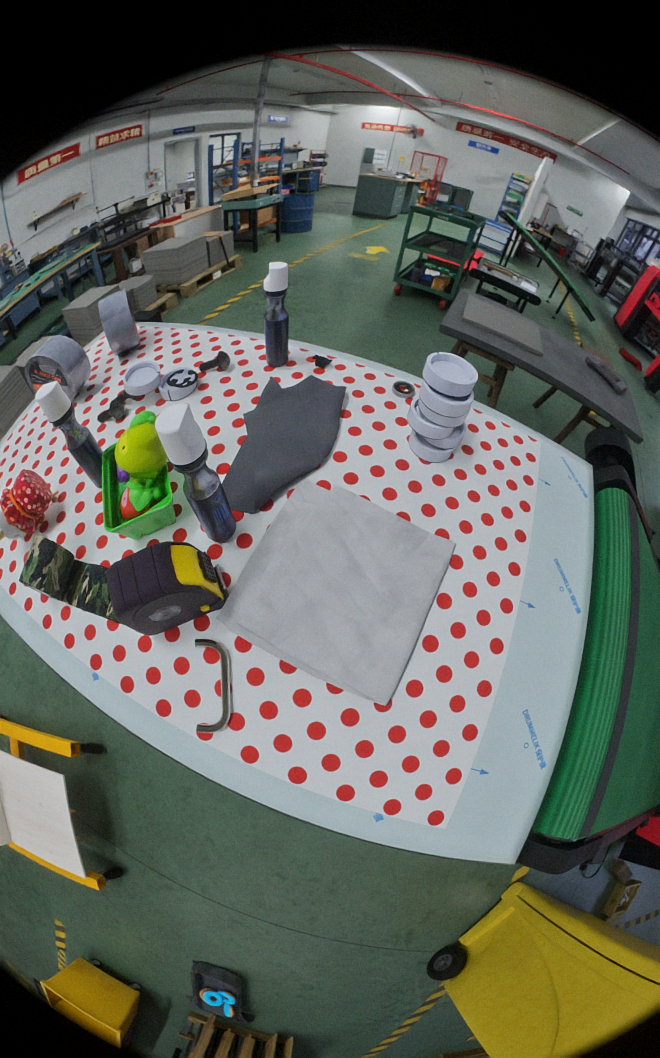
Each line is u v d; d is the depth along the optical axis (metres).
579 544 0.387
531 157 2.621
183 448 0.198
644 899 0.848
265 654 0.300
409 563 0.341
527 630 0.339
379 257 2.592
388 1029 0.527
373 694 0.288
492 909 0.886
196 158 2.046
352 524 0.349
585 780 0.268
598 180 2.272
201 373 0.410
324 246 2.617
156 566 0.230
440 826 0.262
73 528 0.312
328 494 0.359
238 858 0.929
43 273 1.004
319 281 2.205
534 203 2.211
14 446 0.338
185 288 1.912
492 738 0.297
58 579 0.262
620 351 2.737
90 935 0.546
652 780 0.534
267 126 2.117
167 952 0.643
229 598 0.302
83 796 0.887
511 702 0.311
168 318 1.875
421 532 0.357
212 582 0.275
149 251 1.547
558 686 0.321
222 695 0.276
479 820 0.267
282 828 1.001
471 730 0.298
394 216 3.629
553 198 3.624
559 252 4.998
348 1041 0.453
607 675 0.313
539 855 0.243
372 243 2.800
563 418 1.917
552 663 0.330
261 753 0.270
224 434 0.375
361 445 0.390
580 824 0.246
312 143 3.434
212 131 1.537
